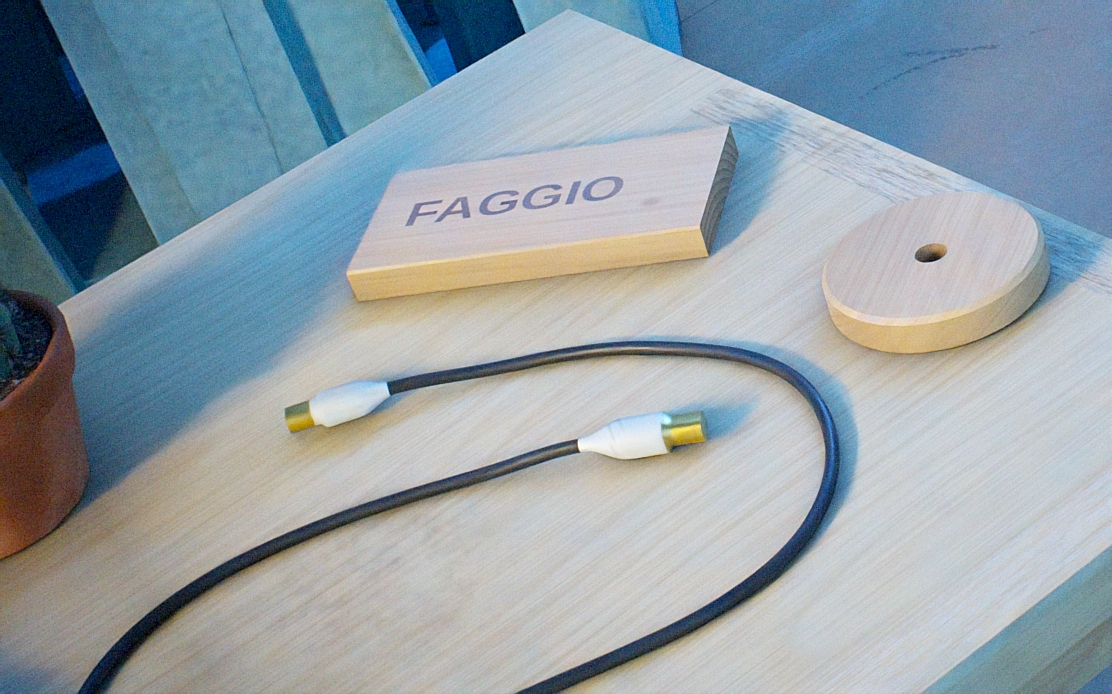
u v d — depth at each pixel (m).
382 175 1.196
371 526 0.976
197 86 2.098
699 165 1.105
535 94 1.225
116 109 2.135
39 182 2.389
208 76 2.095
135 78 2.089
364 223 1.164
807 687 0.846
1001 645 0.845
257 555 0.971
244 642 0.936
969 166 2.547
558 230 1.089
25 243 2.184
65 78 2.432
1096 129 2.547
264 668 0.921
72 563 1.002
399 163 1.202
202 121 2.114
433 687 0.891
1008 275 0.980
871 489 0.922
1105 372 0.946
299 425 1.029
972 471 0.917
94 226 2.293
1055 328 0.975
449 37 2.303
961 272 0.990
